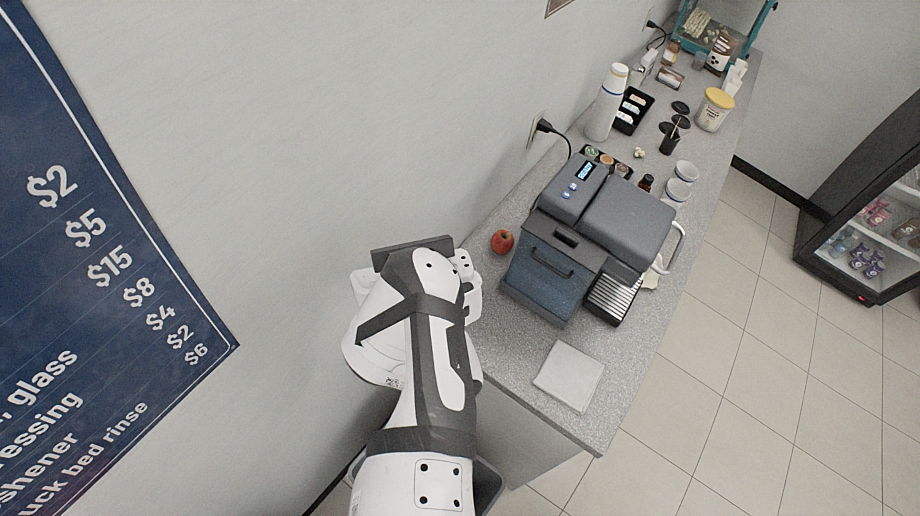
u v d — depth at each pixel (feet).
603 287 3.864
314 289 2.468
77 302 1.212
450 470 1.122
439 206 3.331
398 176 2.580
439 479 1.092
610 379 3.493
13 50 0.771
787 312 7.375
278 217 1.891
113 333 1.397
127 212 1.233
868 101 6.947
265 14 1.284
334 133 1.904
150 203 1.300
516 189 4.705
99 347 1.367
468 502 1.113
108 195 1.147
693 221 4.593
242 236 1.759
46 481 1.409
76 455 1.482
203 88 1.251
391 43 1.875
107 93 1.001
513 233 4.351
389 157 2.387
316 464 4.279
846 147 7.656
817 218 7.698
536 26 3.012
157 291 1.495
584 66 4.582
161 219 1.369
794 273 7.949
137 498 1.978
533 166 4.937
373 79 1.917
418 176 2.789
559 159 5.031
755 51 7.491
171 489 2.220
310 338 2.737
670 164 5.133
